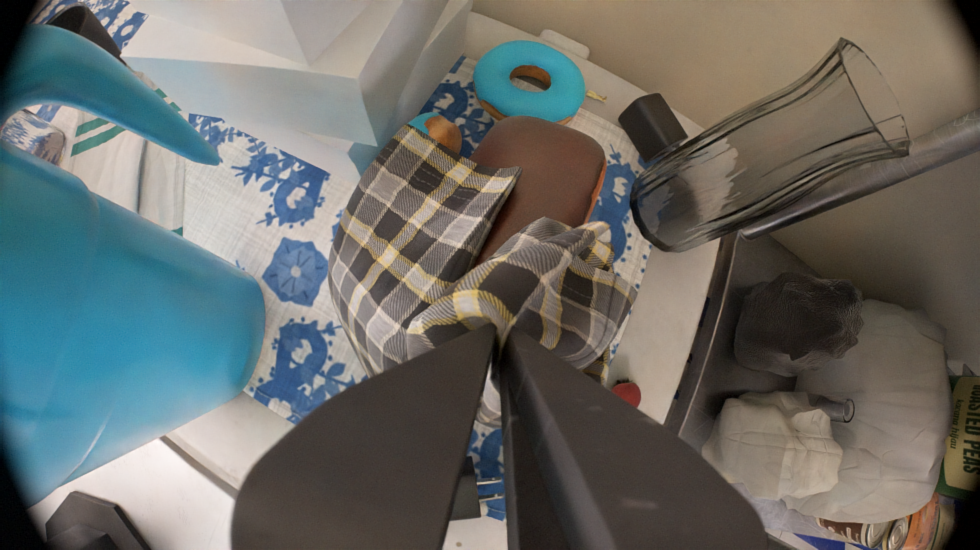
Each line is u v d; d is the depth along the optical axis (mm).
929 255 326
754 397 395
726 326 457
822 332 313
